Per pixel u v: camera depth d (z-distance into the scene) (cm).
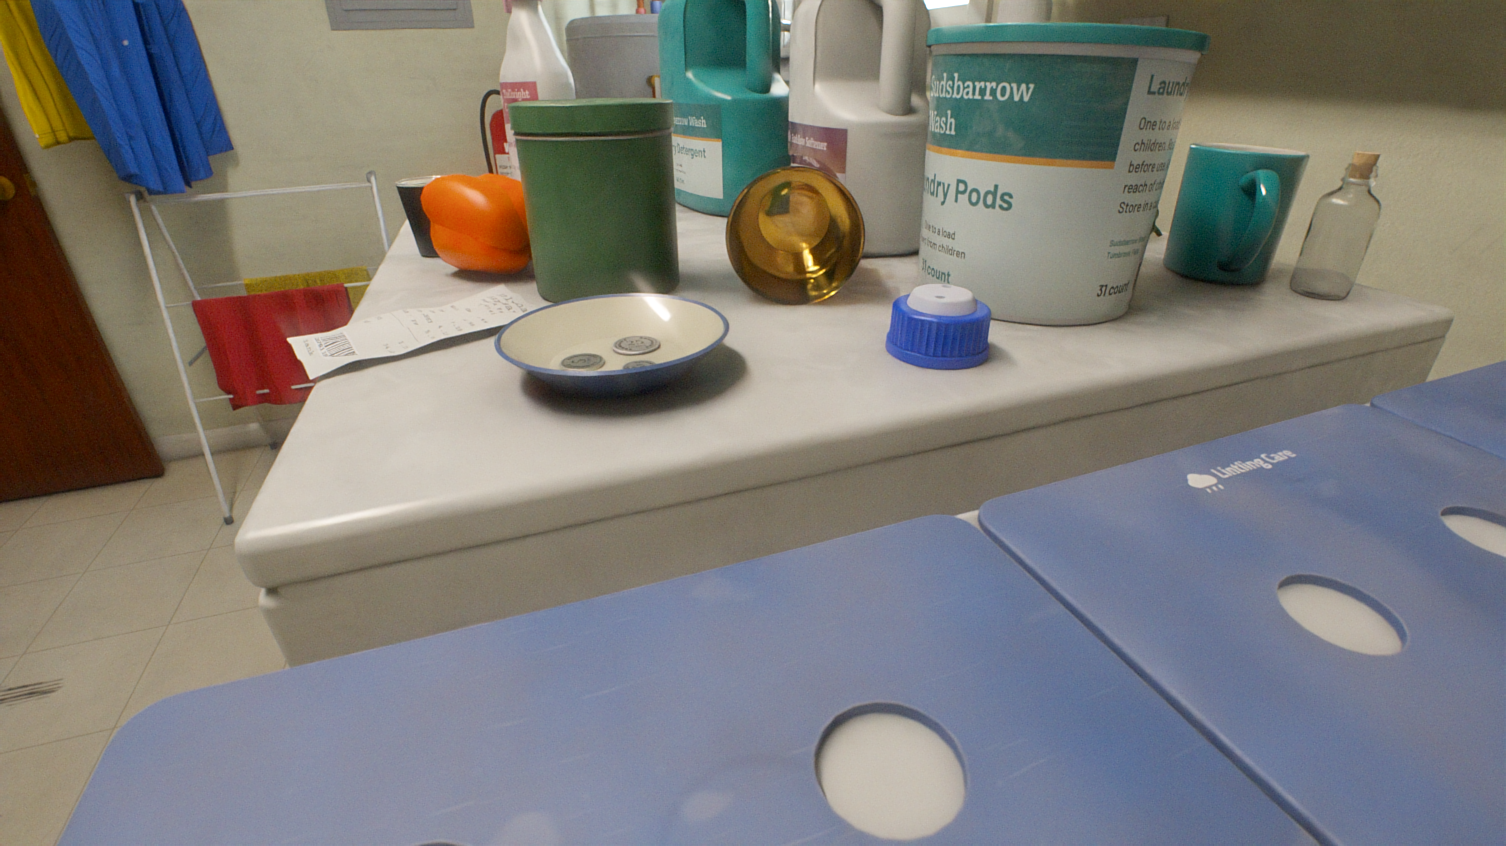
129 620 146.0
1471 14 49.6
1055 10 90.0
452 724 14.1
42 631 141.7
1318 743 13.6
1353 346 39.9
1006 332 37.6
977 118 35.4
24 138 162.7
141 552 168.1
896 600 17.8
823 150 50.6
